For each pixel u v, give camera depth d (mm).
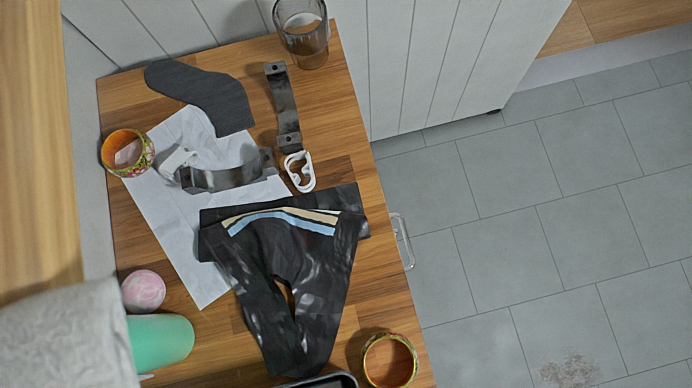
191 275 682
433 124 1623
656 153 1578
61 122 233
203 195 711
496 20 1052
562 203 1553
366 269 670
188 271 684
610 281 1482
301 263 655
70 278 209
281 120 730
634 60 1667
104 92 766
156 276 649
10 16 227
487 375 1434
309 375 611
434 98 1402
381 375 633
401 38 1027
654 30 1695
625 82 1648
